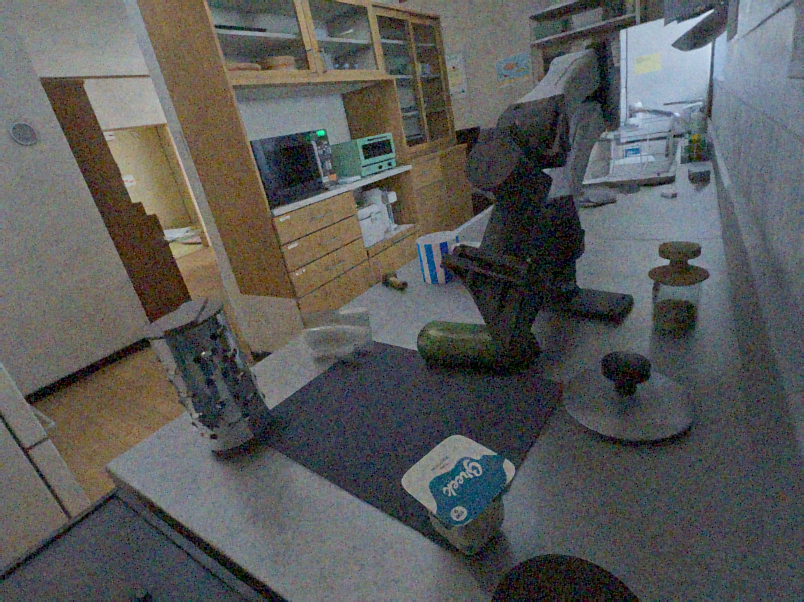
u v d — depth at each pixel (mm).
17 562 352
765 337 299
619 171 1296
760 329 320
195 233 7824
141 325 3140
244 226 2064
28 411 1210
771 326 298
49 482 1262
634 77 1979
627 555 263
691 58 1838
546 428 381
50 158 2622
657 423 345
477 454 296
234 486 390
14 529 1194
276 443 433
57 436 2185
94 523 383
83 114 2925
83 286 2815
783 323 298
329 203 2216
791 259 319
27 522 1219
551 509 304
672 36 1842
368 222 2567
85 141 2946
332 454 401
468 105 4942
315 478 380
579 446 354
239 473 405
